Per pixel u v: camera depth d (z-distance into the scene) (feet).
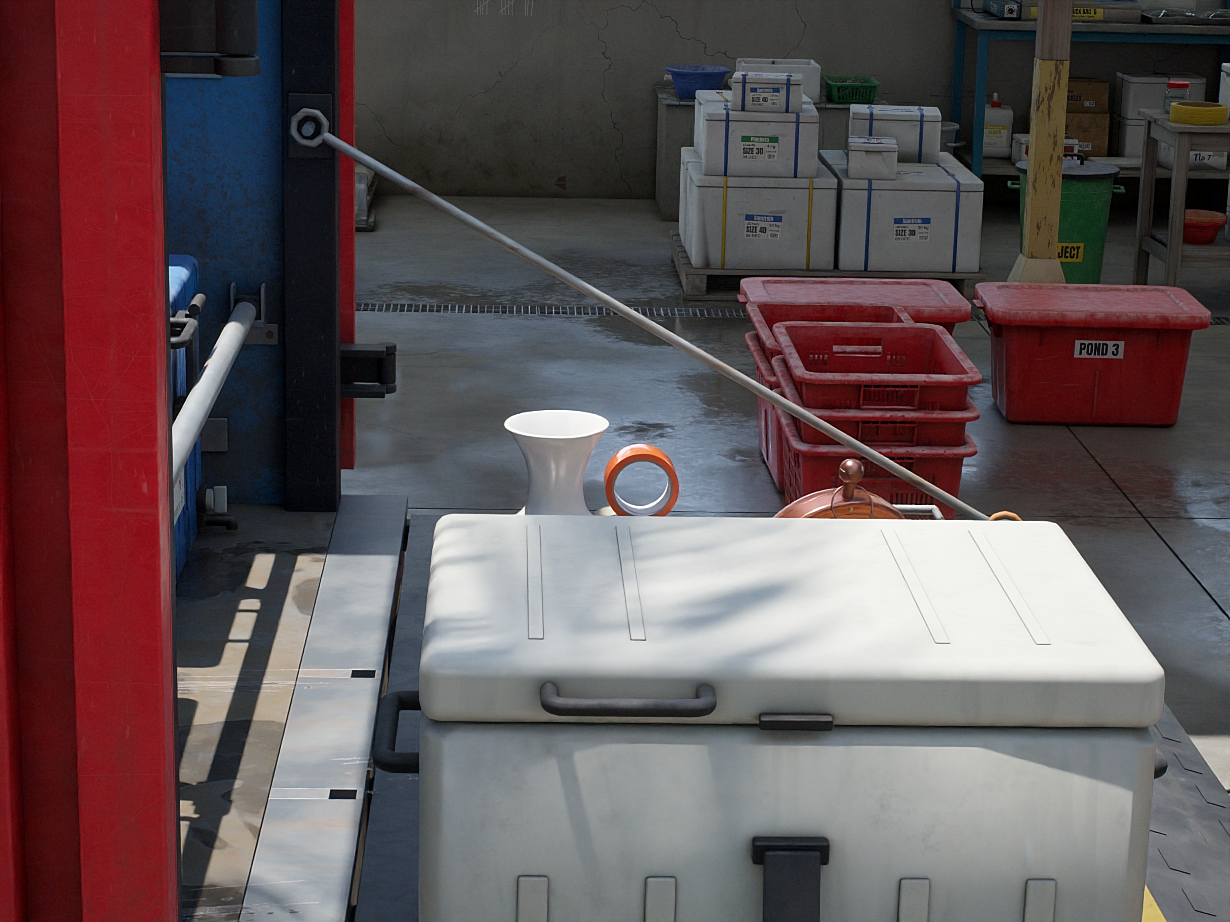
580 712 6.420
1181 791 9.424
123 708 5.763
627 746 6.589
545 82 36.872
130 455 5.616
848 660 6.590
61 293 5.670
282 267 12.205
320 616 10.862
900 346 21.126
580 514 11.187
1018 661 6.610
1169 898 8.294
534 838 6.645
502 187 37.234
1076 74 37.102
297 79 11.866
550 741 6.583
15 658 5.842
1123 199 37.586
